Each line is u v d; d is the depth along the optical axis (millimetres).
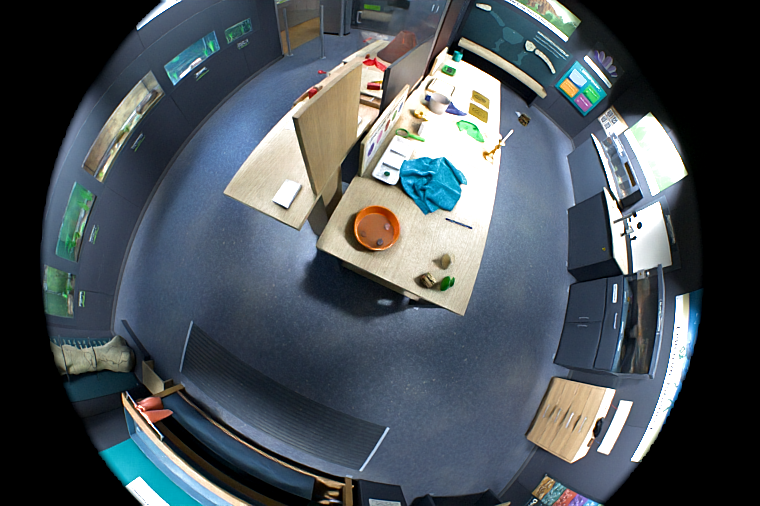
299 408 1307
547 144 2325
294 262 1529
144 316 1212
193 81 1090
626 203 1191
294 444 1222
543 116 2588
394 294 1567
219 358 1296
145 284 1278
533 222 1886
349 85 455
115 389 502
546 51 1277
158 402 639
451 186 950
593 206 1527
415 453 1309
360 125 799
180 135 1439
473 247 913
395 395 1415
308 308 1477
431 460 1298
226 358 1305
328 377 1393
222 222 1516
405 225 894
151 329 1206
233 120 1741
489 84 1391
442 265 870
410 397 1421
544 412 1339
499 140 890
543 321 1675
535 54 1509
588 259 1509
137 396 751
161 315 1264
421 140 993
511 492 1033
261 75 1954
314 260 1549
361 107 1054
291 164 727
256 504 499
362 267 839
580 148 1985
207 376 1239
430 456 1309
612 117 1141
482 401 1460
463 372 1500
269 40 1567
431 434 1362
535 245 1829
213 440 867
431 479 1241
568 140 2602
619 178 1270
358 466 1231
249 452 997
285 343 1406
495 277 1692
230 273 1449
